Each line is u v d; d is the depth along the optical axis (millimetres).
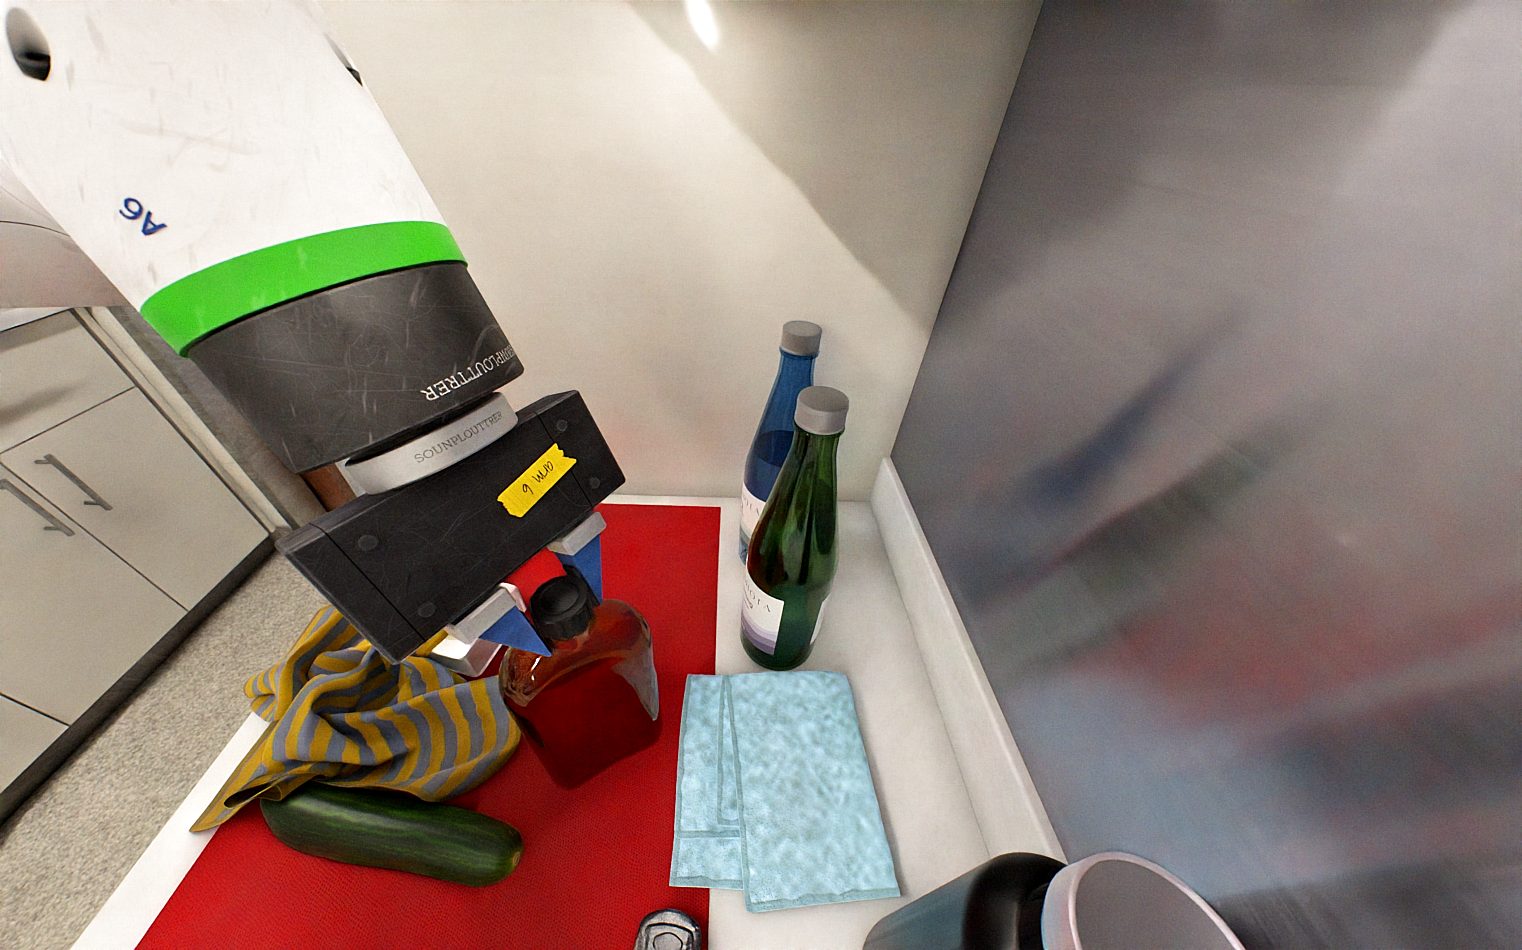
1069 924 138
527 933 298
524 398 528
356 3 322
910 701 426
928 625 446
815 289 452
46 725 1047
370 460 182
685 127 368
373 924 297
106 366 1130
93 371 1107
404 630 190
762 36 335
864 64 345
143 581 1217
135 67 121
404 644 190
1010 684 335
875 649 464
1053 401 300
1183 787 211
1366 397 155
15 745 1001
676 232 418
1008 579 341
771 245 426
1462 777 133
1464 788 132
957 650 392
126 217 130
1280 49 182
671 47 338
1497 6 131
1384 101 153
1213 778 198
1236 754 190
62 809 1048
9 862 975
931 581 443
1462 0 137
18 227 181
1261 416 185
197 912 298
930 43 338
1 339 964
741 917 309
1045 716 299
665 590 505
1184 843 209
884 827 351
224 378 155
